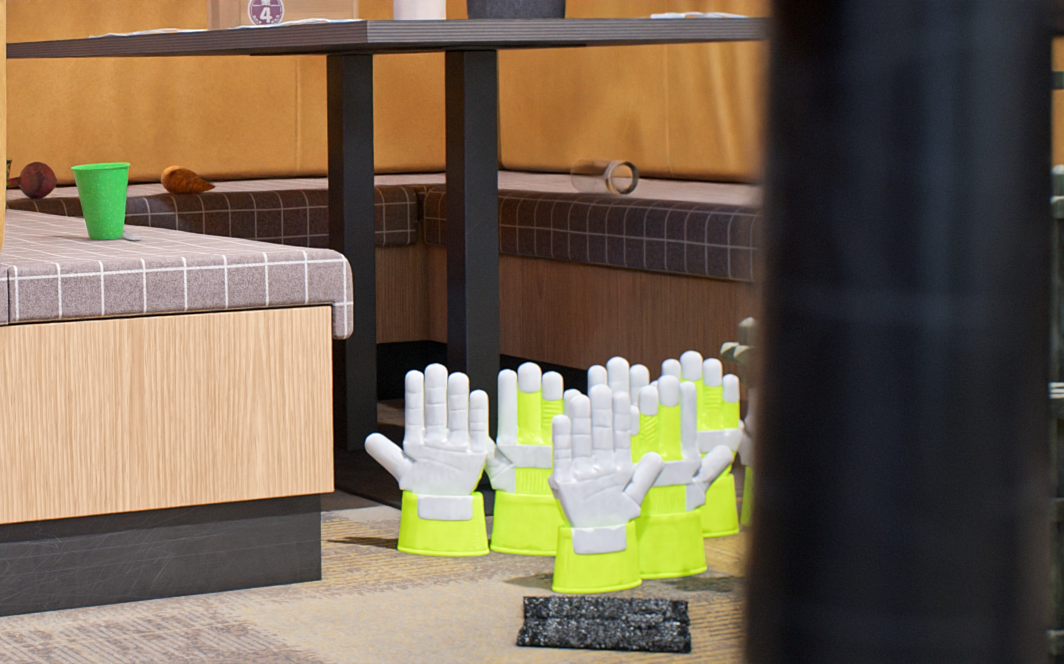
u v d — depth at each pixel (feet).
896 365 0.678
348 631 8.949
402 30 9.951
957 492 0.678
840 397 0.687
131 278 9.388
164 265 9.443
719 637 8.748
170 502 9.520
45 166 14.417
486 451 10.288
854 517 0.686
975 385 0.678
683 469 9.841
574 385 13.854
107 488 9.406
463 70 11.752
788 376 0.701
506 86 17.009
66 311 9.284
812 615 0.695
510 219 14.162
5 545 9.286
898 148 0.675
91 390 9.357
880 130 0.677
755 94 0.721
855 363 0.684
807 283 0.693
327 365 9.776
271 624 9.087
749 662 0.722
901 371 0.678
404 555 10.346
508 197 14.254
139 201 14.446
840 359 0.687
